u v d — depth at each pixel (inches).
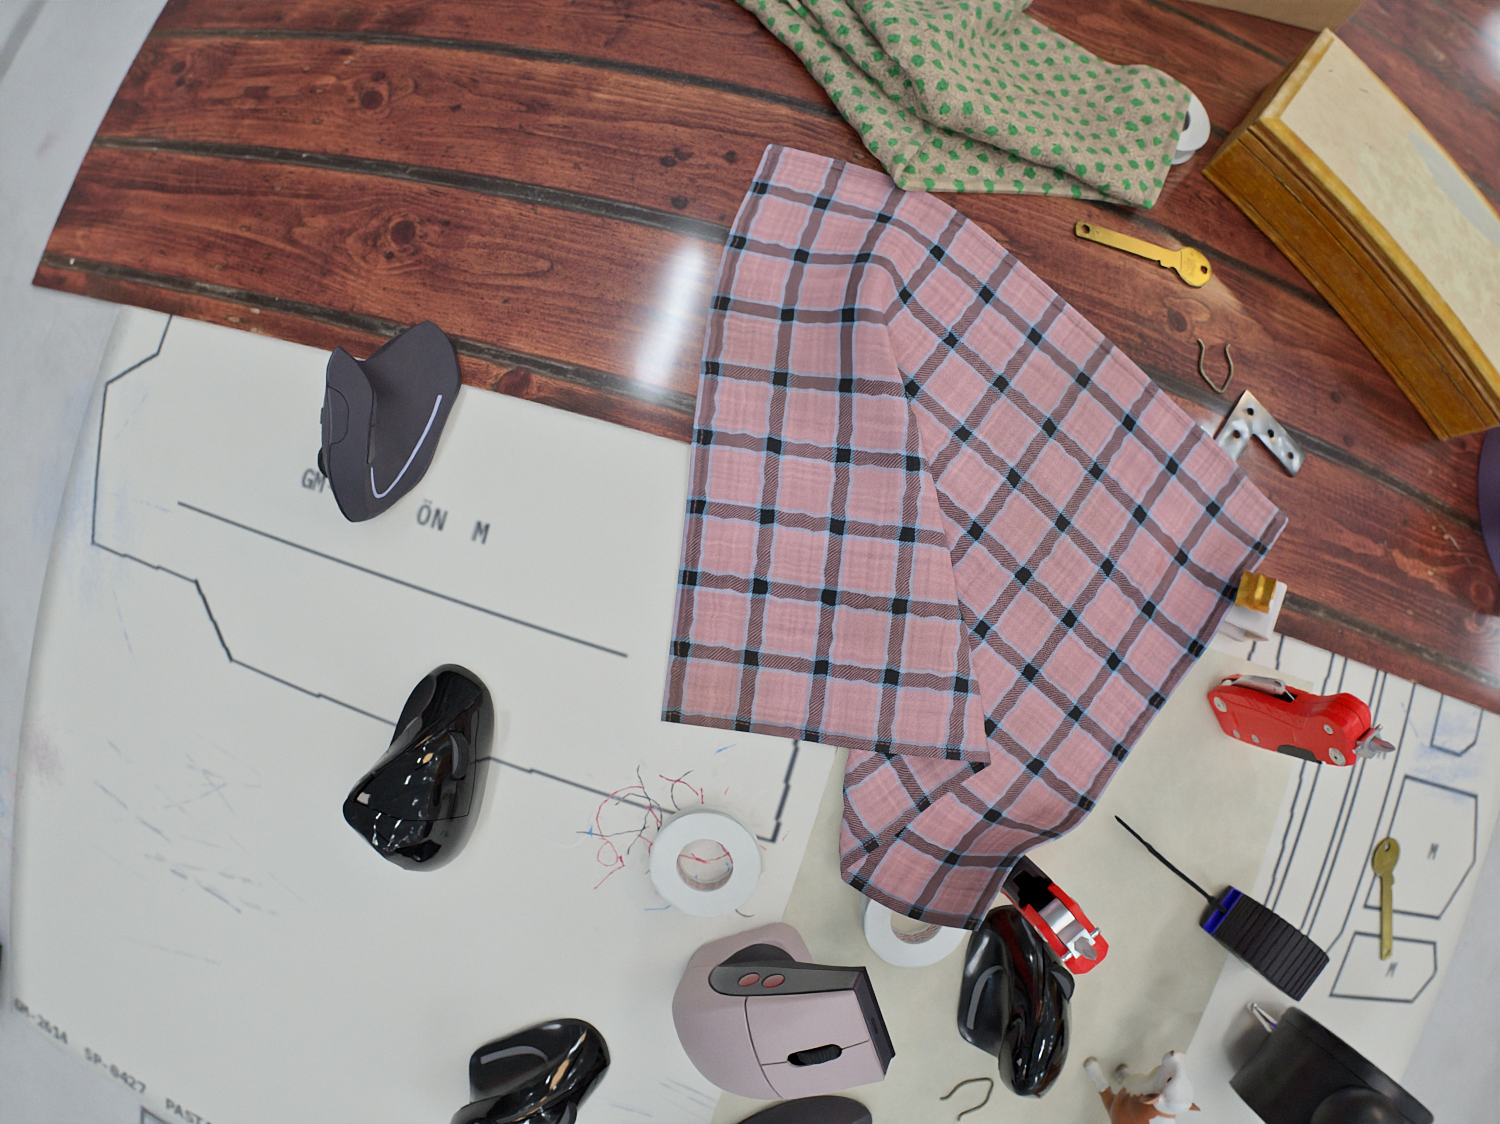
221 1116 14.54
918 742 14.38
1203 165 15.26
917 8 14.15
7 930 14.71
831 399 14.77
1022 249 15.16
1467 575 14.87
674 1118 14.60
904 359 15.01
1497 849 14.72
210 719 14.94
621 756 14.91
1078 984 14.67
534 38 15.39
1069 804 14.45
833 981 11.91
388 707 14.95
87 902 14.75
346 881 14.81
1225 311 15.11
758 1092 11.81
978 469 14.92
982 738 14.31
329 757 14.91
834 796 14.86
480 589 15.04
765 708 14.88
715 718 14.88
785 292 15.05
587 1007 14.71
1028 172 15.06
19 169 15.55
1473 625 14.83
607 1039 14.68
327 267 15.19
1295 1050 12.16
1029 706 14.86
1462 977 14.58
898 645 14.55
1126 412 14.97
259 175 15.30
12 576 15.08
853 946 14.74
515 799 14.88
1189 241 15.18
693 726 14.93
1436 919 14.66
